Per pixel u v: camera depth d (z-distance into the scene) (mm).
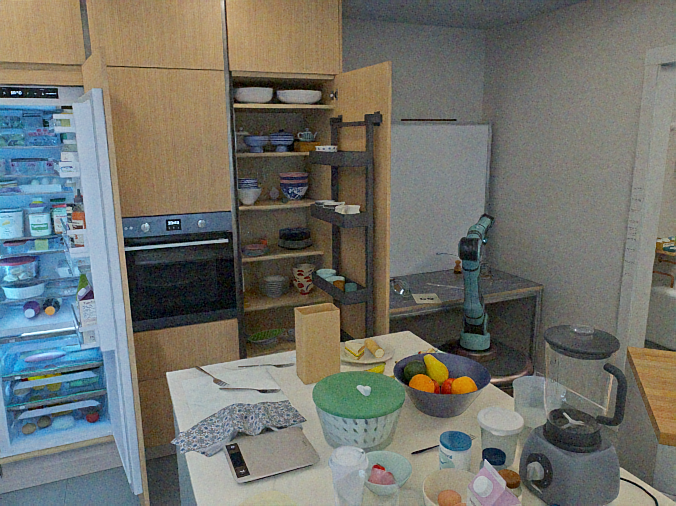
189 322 2794
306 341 1738
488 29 3848
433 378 1639
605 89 2992
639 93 2803
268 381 1799
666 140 2804
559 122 3320
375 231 2593
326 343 1770
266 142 3029
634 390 1848
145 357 2738
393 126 3520
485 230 2944
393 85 3667
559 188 3369
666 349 3520
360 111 2617
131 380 2171
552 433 1188
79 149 1970
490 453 1251
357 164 2455
